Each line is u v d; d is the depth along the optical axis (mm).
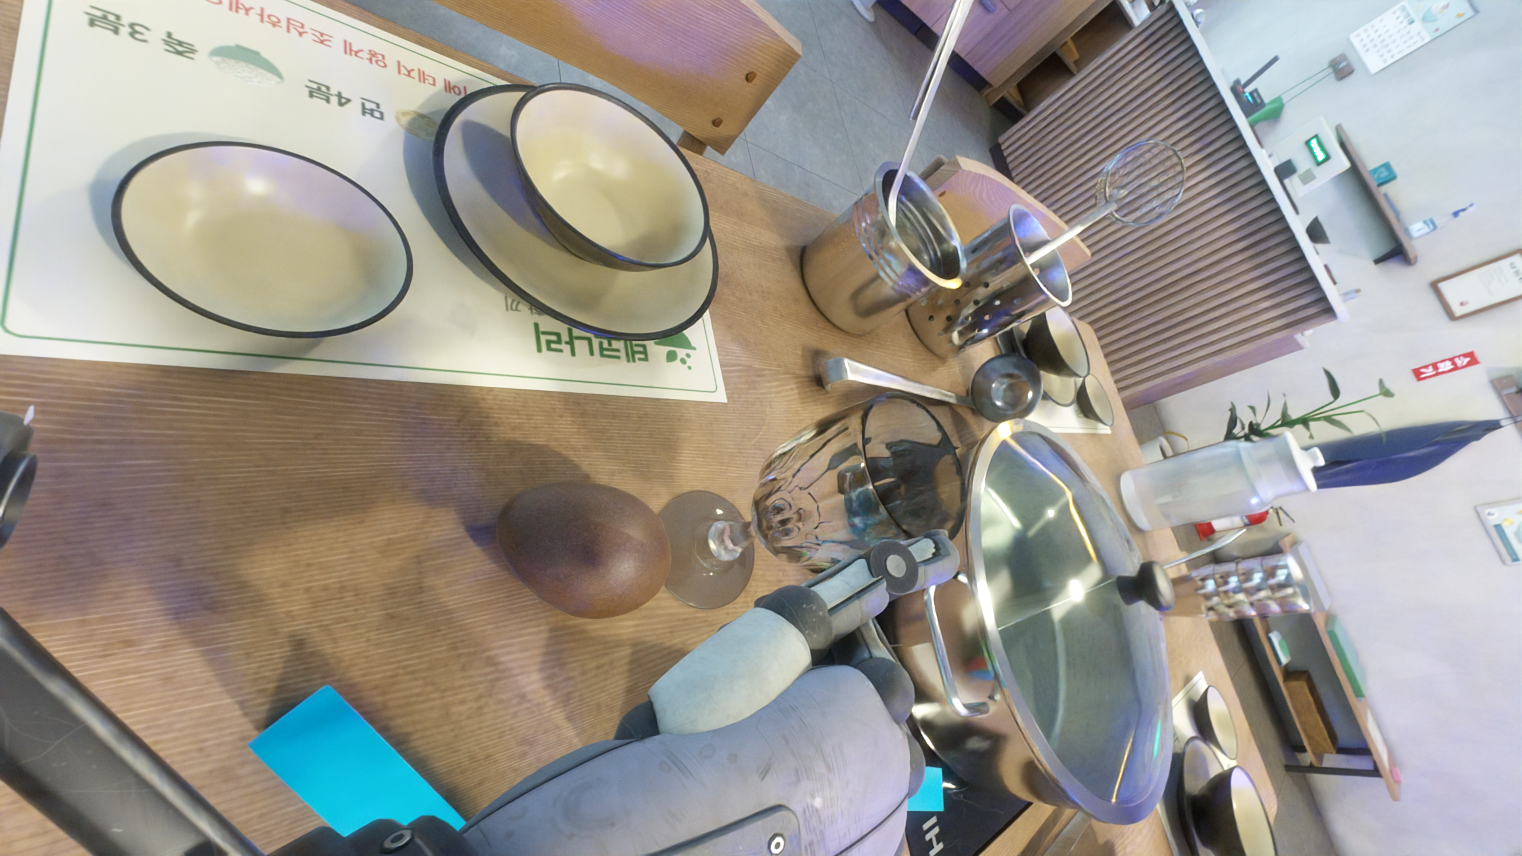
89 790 59
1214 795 583
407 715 214
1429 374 3055
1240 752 784
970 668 335
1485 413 2911
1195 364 2641
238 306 214
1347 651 3081
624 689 270
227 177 222
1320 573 3371
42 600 168
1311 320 2341
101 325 196
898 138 2601
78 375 189
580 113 317
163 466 194
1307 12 3453
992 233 510
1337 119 3346
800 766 98
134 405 195
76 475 181
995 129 3747
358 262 248
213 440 205
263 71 257
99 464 185
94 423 187
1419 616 3071
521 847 82
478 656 236
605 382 319
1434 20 3060
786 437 402
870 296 448
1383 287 3193
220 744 182
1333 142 2438
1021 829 425
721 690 103
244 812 180
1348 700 3273
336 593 213
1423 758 3052
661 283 360
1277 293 2433
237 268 220
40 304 188
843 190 2088
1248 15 3670
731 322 404
